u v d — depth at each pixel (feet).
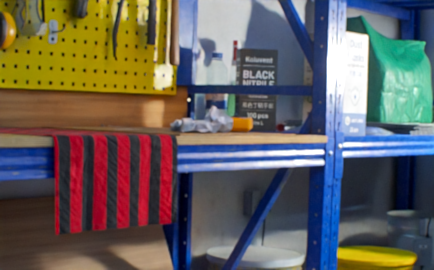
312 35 8.150
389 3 12.159
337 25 7.795
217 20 9.643
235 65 9.442
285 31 10.582
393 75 9.499
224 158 6.705
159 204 6.138
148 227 8.739
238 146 6.824
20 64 7.286
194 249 9.535
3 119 7.254
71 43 7.692
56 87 7.592
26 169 5.323
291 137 7.305
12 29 6.876
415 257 9.307
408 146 8.871
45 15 7.456
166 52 8.597
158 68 8.525
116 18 7.969
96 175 5.690
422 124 9.031
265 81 8.701
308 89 7.954
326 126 7.723
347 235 11.846
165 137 6.174
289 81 10.686
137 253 8.511
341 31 7.840
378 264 9.018
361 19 9.590
